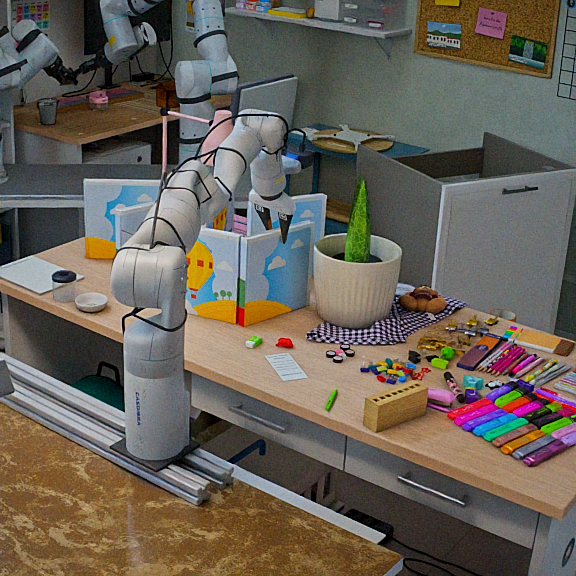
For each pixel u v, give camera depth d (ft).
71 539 4.783
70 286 8.558
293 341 7.834
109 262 9.077
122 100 14.654
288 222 7.723
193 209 5.636
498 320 8.360
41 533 4.808
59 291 8.454
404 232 11.625
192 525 4.947
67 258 9.115
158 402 5.108
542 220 11.763
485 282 11.662
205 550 4.774
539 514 6.248
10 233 13.833
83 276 8.705
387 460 6.826
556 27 12.366
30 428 5.666
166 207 5.499
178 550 4.761
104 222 9.013
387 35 13.112
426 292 8.492
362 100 14.382
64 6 14.525
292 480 8.759
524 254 11.816
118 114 14.022
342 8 13.613
